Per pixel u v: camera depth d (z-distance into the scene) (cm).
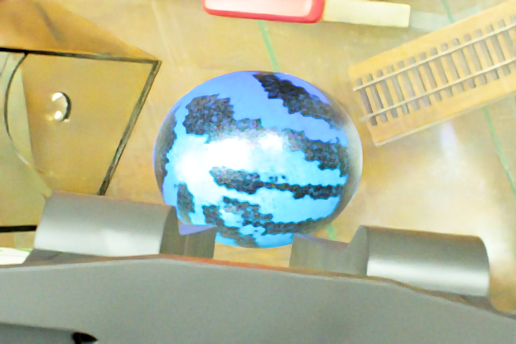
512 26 59.1
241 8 35.7
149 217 19.8
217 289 15.6
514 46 59.4
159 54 66.1
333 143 35.5
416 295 15.6
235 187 34.7
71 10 62.1
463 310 15.7
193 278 15.6
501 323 15.7
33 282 15.6
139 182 61.1
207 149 34.8
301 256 25.8
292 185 34.8
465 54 61.0
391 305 15.6
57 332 17.3
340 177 35.7
